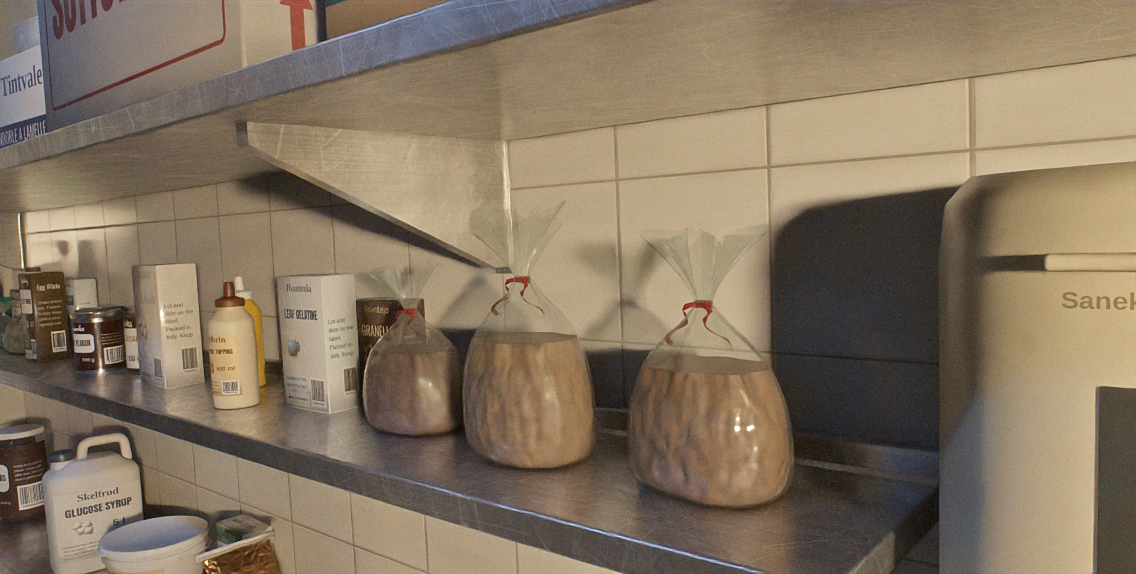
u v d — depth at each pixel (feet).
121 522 5.836
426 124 2.918
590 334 3.379
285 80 2.185
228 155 3.632
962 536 1.830
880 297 2.593
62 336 6.076
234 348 3.963
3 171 3.865
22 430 6.920
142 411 4.112
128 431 6.640
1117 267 1.440
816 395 2.761
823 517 2.219
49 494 5.604
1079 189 1.555
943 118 2.424
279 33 2.563
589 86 2.278
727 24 1.622
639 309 3.208
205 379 4.911
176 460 6.084
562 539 2.293
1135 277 1.466
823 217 2.693
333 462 3.013
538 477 2.699
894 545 2.102
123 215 6.337
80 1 3.320
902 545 2.154
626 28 1.625
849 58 2.011
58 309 6.051
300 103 2.345
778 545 2.041
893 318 2.572
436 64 1.894
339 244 4.474
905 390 2.566
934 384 2.507
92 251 6.818
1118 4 1.562
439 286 3.964
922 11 1.568
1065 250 1.547
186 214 5.633
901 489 2.416
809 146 2.703
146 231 6.083
